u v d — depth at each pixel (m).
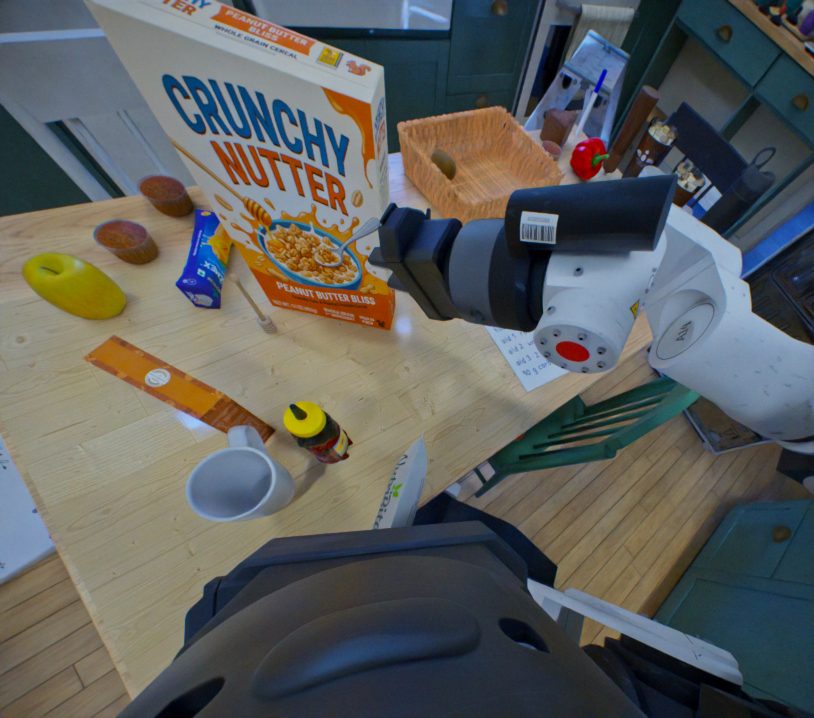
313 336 0.480
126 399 0.388
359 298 0.448
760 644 0.830
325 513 0.402
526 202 0.175
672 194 0.151
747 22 1.451
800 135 1.512
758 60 1.483
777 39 1.409
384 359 0.499
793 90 1.451
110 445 0.368
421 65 1.207
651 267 0.189
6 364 0.368
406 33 1.109
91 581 0.325
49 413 0.363
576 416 0.921
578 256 0.191
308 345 0.473
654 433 1.569
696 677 0.204
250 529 0.376
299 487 0.405
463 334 0.556
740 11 1.447
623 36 1.530
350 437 0.443
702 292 0.206
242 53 0.219
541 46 1.389
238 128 0.259
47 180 0.891
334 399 0.456
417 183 0.645
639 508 1.396
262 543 0.374
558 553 1.229
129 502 0.354
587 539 1.281
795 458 0.235
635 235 0.154
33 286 0.350
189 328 0.436
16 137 0.804
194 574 0.348
